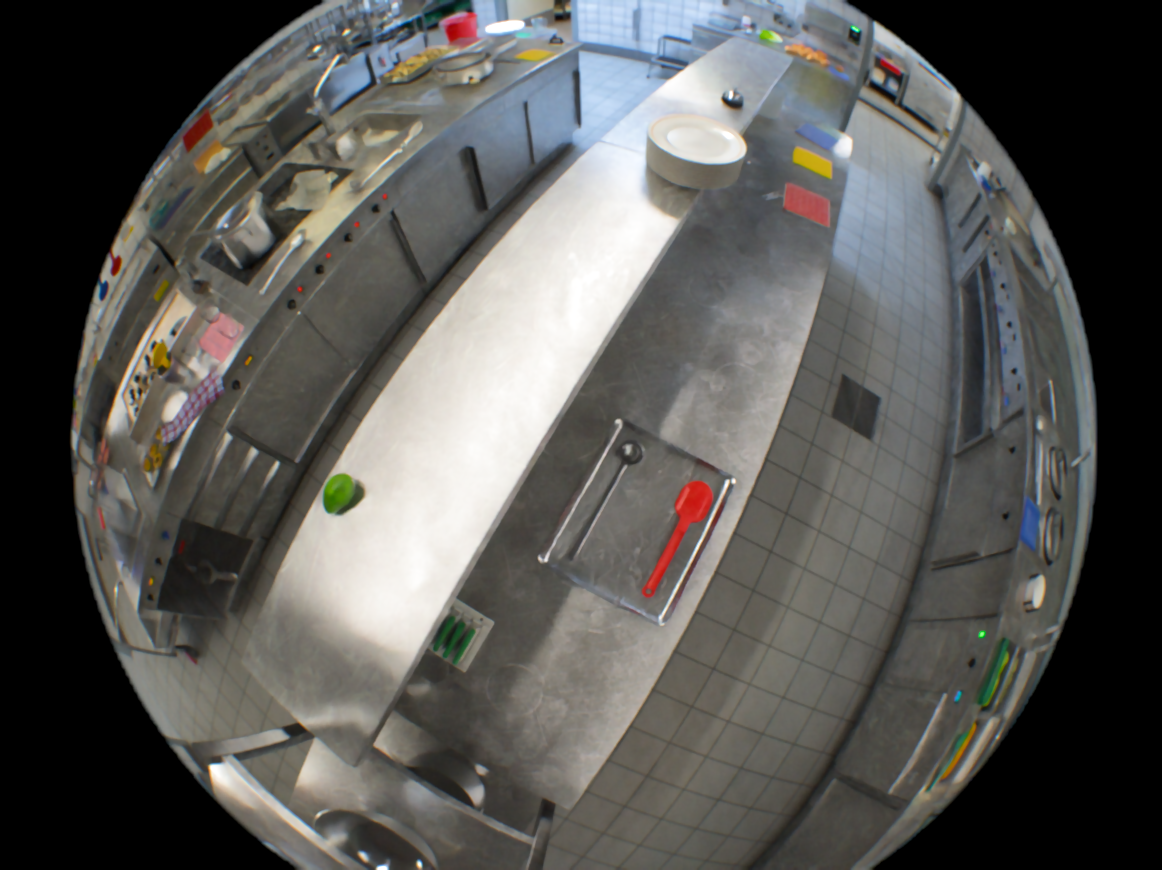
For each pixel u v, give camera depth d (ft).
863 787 3.874
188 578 5.521
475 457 2.647
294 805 2.189
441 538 2.496
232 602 5.964
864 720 4.955
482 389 2.787
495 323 2.941
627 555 3.658
